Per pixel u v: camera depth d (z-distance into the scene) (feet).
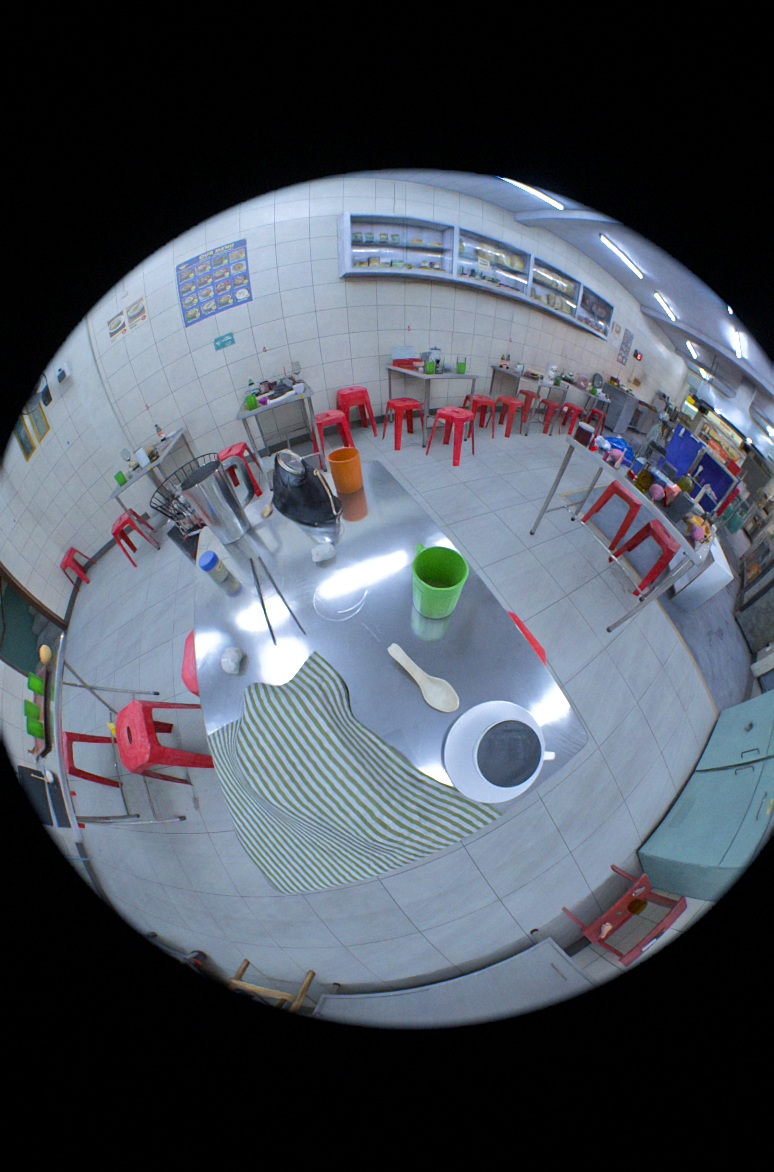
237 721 1.055
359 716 1.138
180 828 1.888
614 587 4.530
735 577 5.082
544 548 5.022
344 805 0.747
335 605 1.455
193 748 2.776
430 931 1.434
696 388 7.951
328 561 1.627
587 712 3.250
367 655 1.303
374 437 7.687
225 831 2.124
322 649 1.314
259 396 4.863
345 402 6.292
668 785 2.228
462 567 1.252
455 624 1.400
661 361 7.316
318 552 1.554
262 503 1.997
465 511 5.546
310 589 1.512
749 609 3.288
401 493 2.008
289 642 1.328
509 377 8.280
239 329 3.275
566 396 9.963
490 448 7.414
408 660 1.187
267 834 0.767
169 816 1.947
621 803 2.319
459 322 5.545
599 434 10.271
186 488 1.316
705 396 4.900
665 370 8.152
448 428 6.775
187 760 2.072
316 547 1.587
